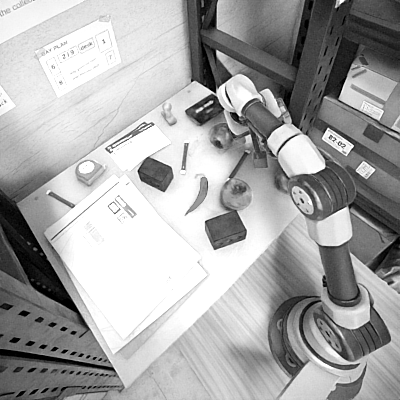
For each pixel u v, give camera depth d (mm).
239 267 663
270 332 697
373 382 668
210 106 943
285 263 827
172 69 1085
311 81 681
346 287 444
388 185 912
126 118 1070
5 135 804
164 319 615
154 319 613
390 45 648
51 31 731
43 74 779
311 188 391
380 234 1090
